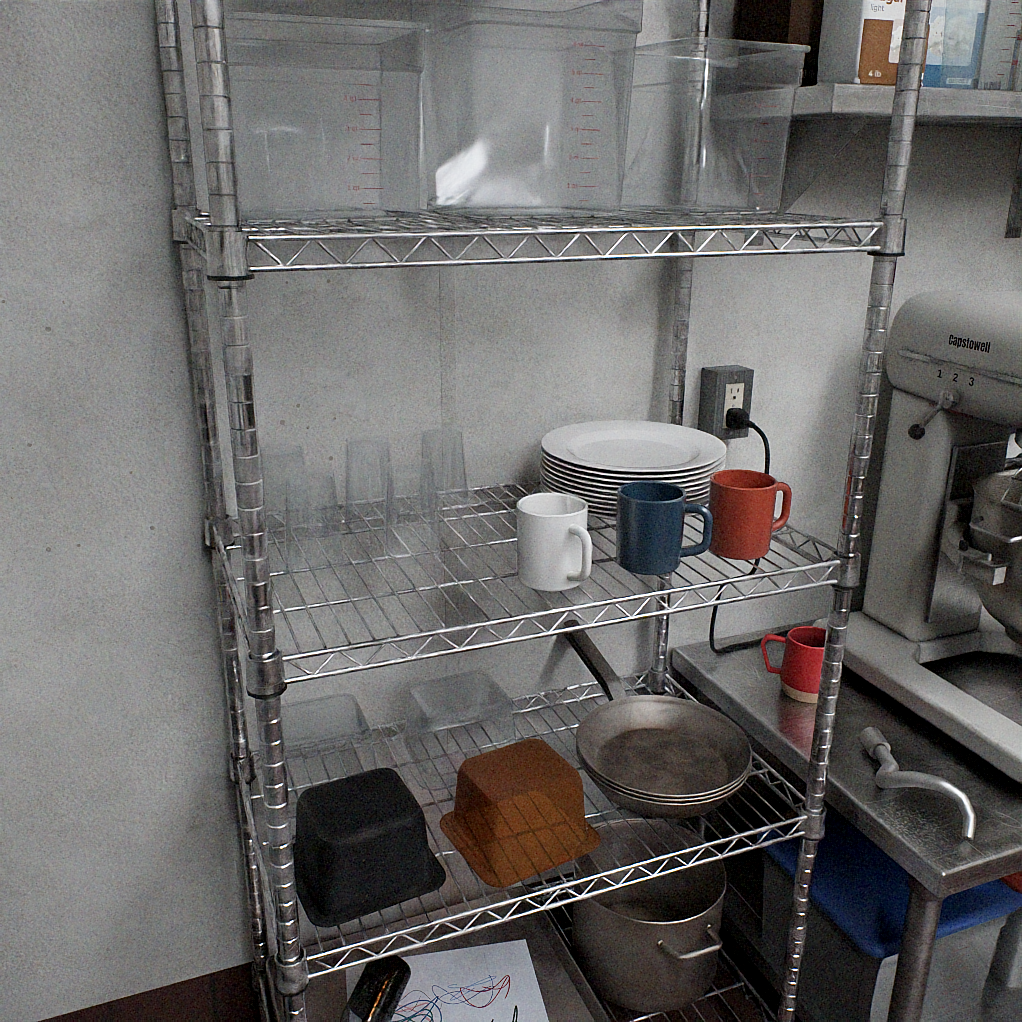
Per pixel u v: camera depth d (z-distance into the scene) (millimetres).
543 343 1478
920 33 1012
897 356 1575
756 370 1641
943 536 1580
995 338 1391
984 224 1727
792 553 1799
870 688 1614
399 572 1508
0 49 1110
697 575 1731
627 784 1365
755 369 1640
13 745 1366
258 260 1287
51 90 1141
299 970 1082
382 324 1376
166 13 1117
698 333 1576
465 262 908
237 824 1539
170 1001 1594
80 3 1125
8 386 1221
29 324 1209
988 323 1408
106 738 1414
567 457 1310
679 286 1486
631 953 1476
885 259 1088
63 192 1178
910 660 1592
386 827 1153
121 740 1423
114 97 1167
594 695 1685
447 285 1393
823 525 1807
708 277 1550
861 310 1685
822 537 1815
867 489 1820
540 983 1530
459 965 1563
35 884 1443
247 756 1455
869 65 1243
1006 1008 1538
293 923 1067
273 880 1047
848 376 1719
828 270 1633
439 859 1713
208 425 1279
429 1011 1478
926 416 1553
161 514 1343
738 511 1172
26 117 1140
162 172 1211
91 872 1471
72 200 1184
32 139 1149
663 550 1137
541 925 1640
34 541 1291
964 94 1287
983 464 1573
